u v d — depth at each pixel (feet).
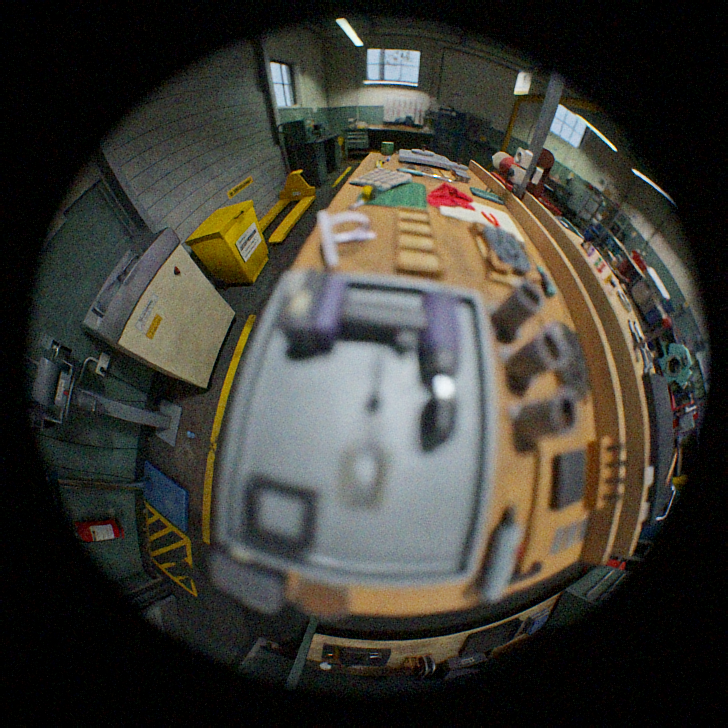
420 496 0.669
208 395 3.625
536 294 0.773
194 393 3.628
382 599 0.450
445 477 0.697
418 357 0.915
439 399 0.671
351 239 1.306
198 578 1.602
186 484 2.733
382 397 0.768
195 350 3.093
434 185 1.916
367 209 1.521
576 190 6.791
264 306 4.562
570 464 0.576
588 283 0.944
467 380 0.867
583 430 0.719
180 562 1.691
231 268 4.138
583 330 0.925
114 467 1.639
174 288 2.311
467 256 1.255
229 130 2.581
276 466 0.716
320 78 4.226
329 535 0.599
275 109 3.368
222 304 3.724
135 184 1.155
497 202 1.814
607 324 0.780
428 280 1.133
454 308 0.803
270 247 5.614
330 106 7.125
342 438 0.773
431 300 0.838
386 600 0.447
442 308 0.795
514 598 1.414
